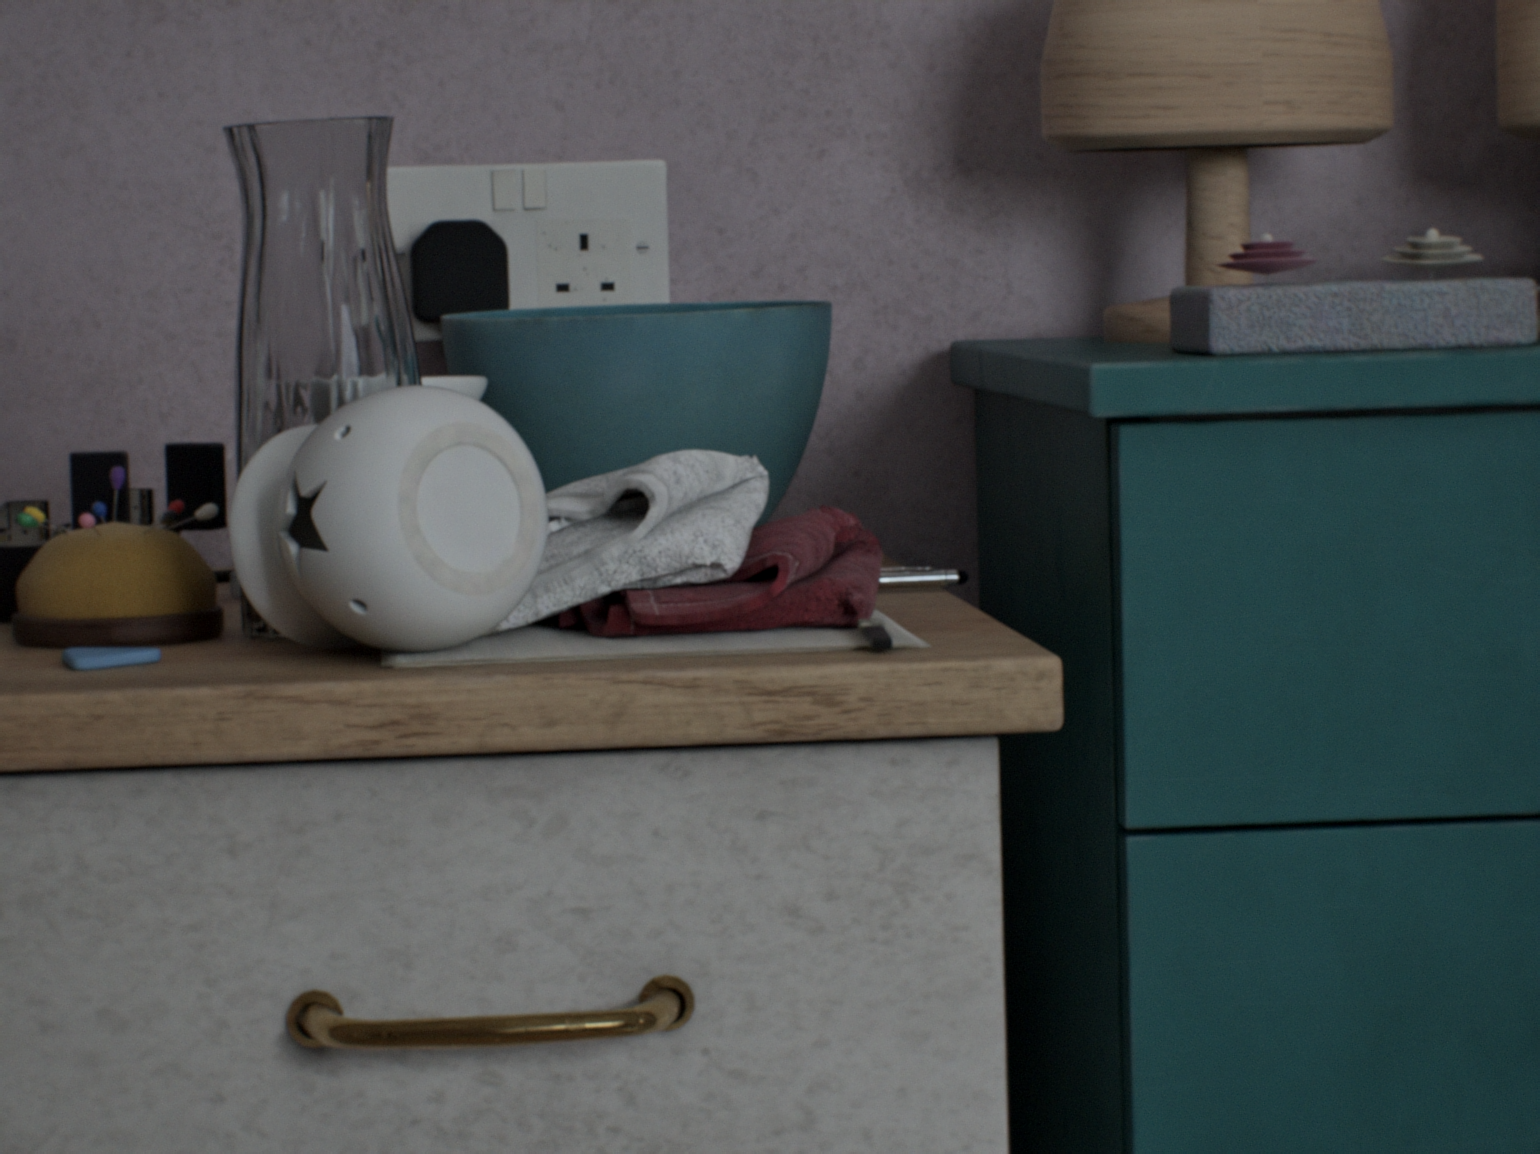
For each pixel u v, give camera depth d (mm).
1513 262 2061
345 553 1483
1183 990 1666
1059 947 1823
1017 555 1904
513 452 1516
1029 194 2036
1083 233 2040
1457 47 2051
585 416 1817
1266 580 1657
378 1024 1446
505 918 1488
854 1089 1504
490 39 2007
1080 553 1734
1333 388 1642
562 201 2006
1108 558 1671
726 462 1627
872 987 1502
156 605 1600
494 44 2007
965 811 1500
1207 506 1653
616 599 1588
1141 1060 1667
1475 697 1668
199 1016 1480
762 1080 1500
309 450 1505
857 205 2029
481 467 1507
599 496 1597
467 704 1459
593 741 1464
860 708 1472
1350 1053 1674
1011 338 2041
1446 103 2052
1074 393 1667
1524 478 1664
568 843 1488
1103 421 1670
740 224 2024
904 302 2034
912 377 2037
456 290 1982
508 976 1489
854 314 2033
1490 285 1689
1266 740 1662
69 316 1998
